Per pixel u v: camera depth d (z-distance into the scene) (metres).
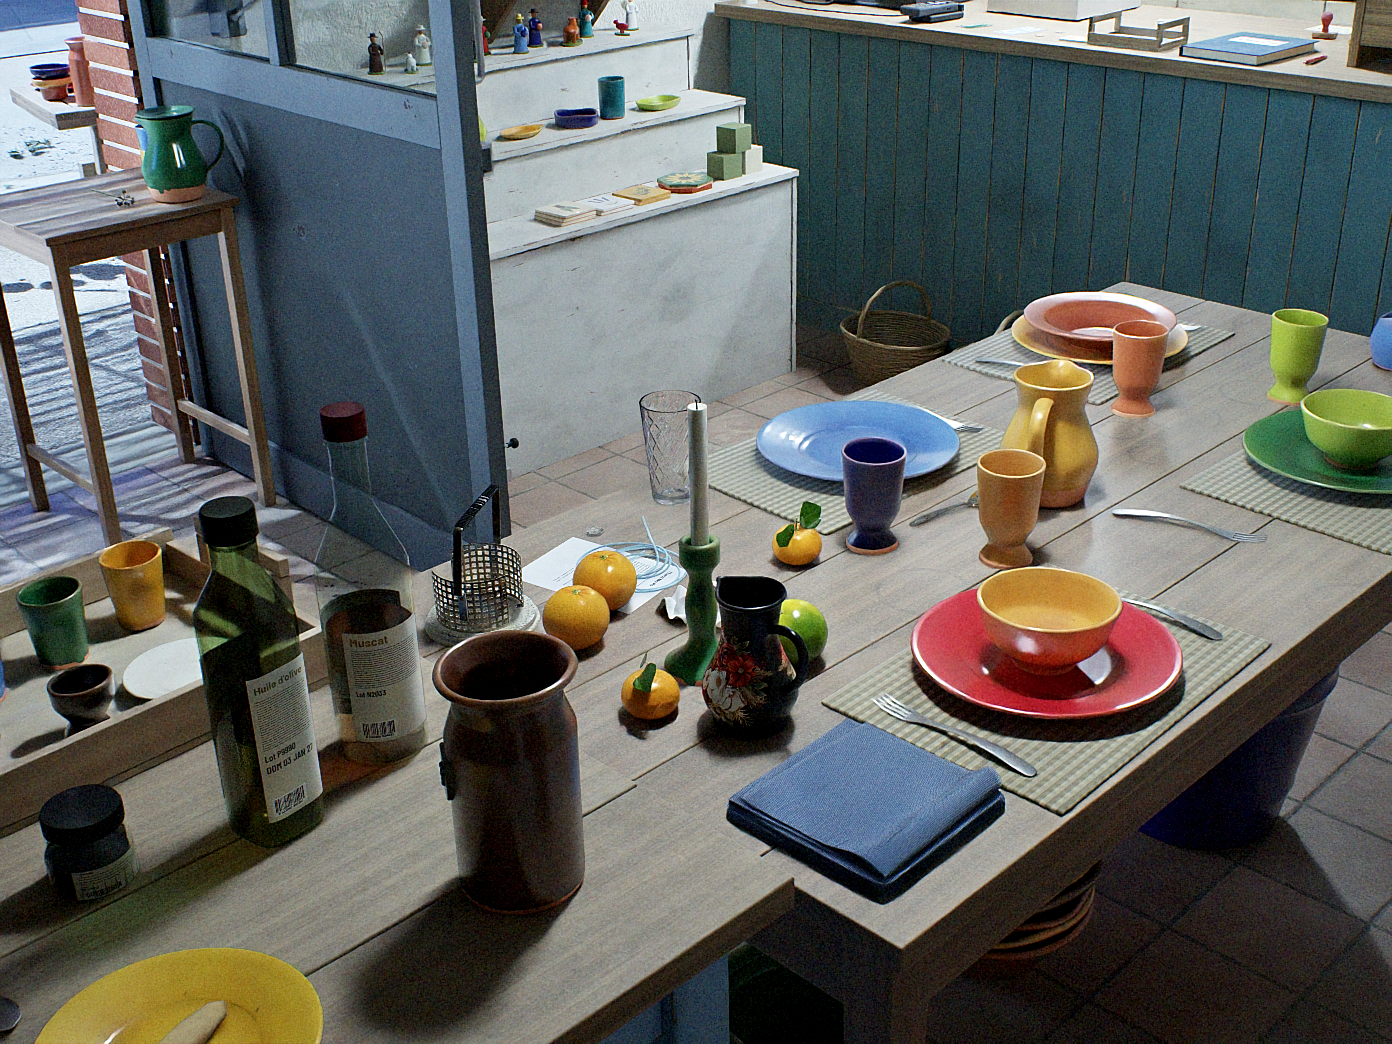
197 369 4.070
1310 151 3.729
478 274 3.053
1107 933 2.457
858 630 1.805
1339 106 3.647
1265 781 2.546
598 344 4.103
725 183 4.313
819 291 4.980
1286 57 3.822
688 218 4.199
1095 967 2.390
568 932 1.128
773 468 2.202
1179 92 3.914
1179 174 3.984
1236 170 3.874
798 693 1.614
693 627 1.706
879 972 1.416
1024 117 4.250
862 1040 1.468
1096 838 1.649
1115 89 4.034
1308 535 1.996
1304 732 2.524
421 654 1.777
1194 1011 2.303
